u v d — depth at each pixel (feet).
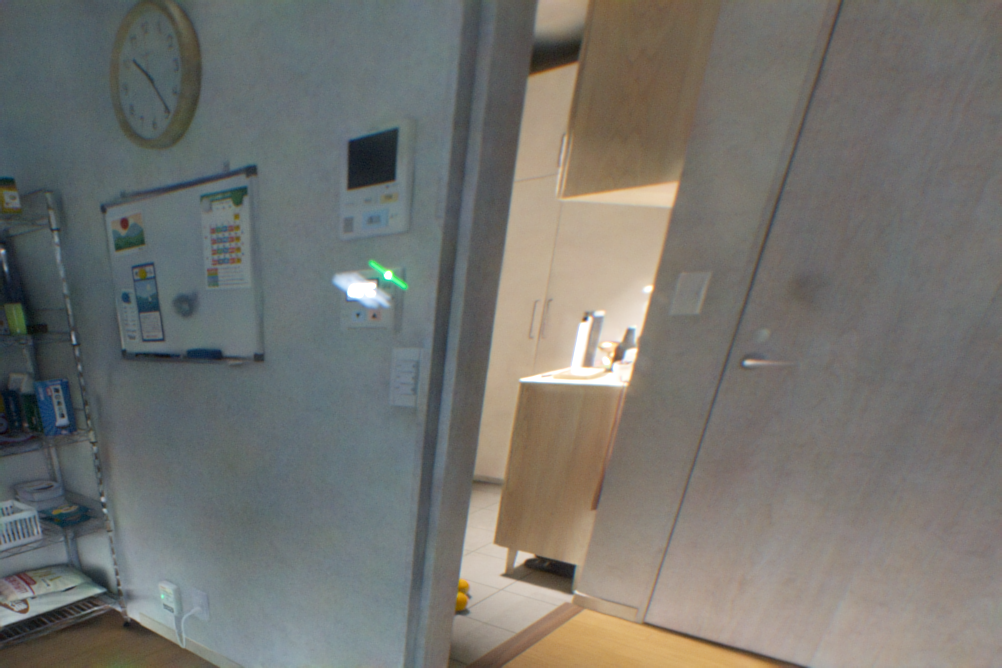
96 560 8.329
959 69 4.343
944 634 5.484
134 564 7.584
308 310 4.293
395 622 4.819
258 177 4.177
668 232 5.818
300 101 3.757
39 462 7.872
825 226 5.075
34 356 7.373
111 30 4.618
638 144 5.917
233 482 5.598
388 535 4.540
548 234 10.198
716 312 5.786
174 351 5.440
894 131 4.644
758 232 5.365
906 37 4.451
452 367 3.687
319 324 4.271
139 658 7.266
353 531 4.773
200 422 5.612
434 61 3.157
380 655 5.080
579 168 6.316
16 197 5.633
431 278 3.435
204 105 4.271
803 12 4.755
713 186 5.479
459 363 3.681
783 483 5.890
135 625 8.015
